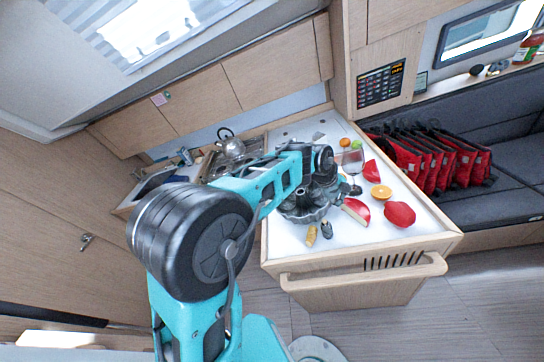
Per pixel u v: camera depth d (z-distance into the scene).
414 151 0.742
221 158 1.517
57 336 0.885
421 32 0.826
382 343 0.964
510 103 0.984
